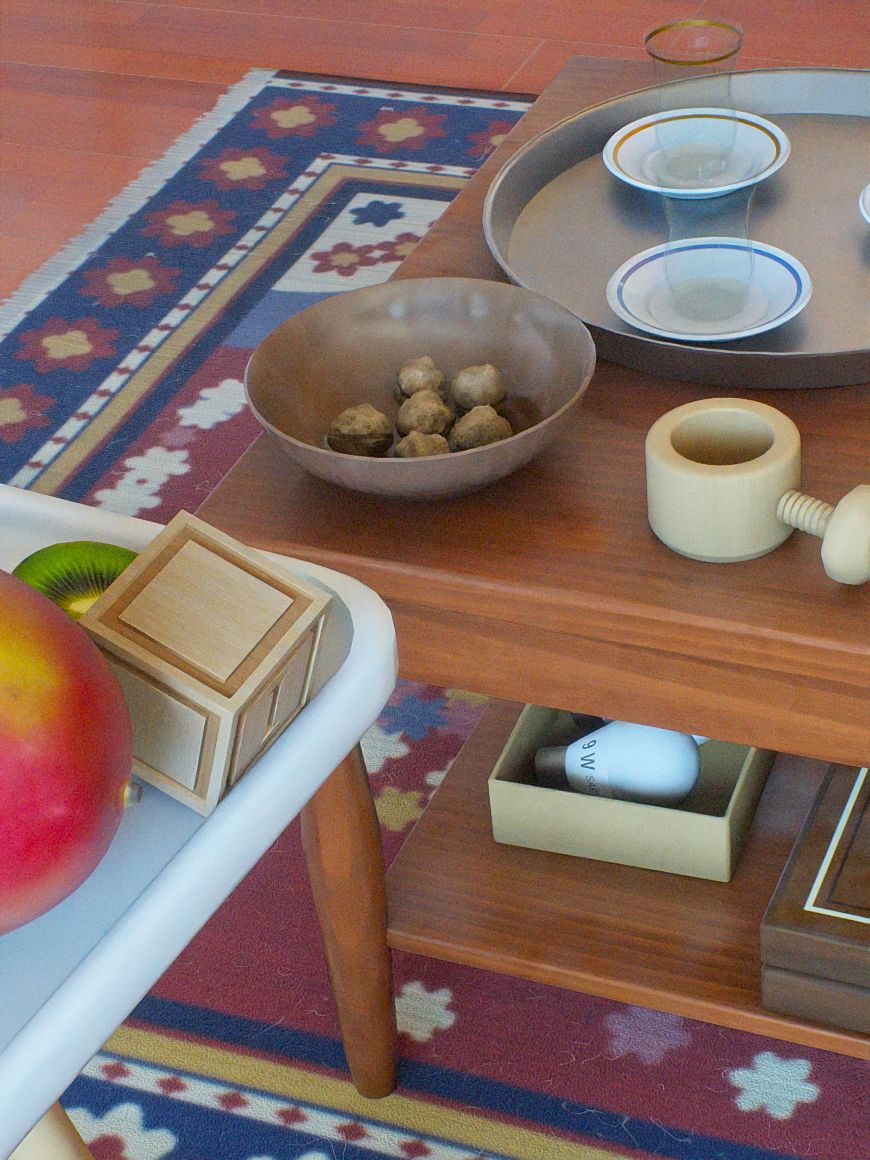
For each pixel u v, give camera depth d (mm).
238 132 2683
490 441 1262
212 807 666
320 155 2631
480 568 1220
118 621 646
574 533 1238
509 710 1620
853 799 1422
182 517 670
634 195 1519
